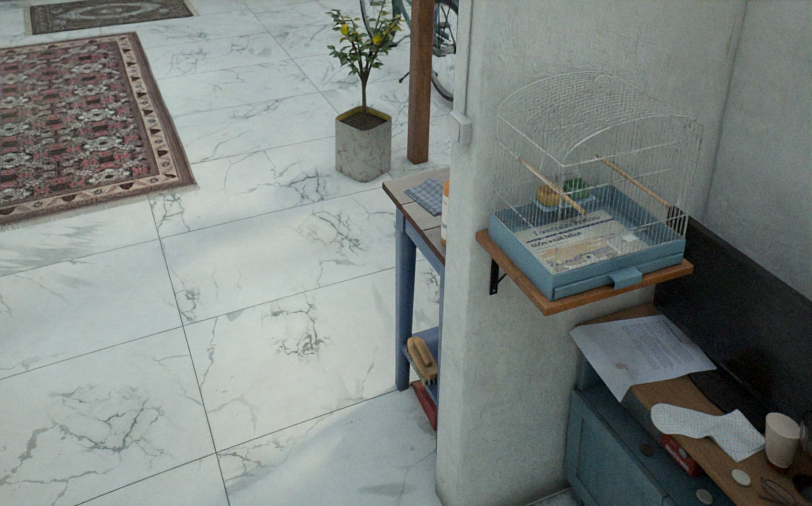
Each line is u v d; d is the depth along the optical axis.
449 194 1.990
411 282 2.552
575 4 1.768
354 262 3.358
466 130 1.823
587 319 2.170
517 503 2.321
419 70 3.928
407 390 2.716
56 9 6.442
